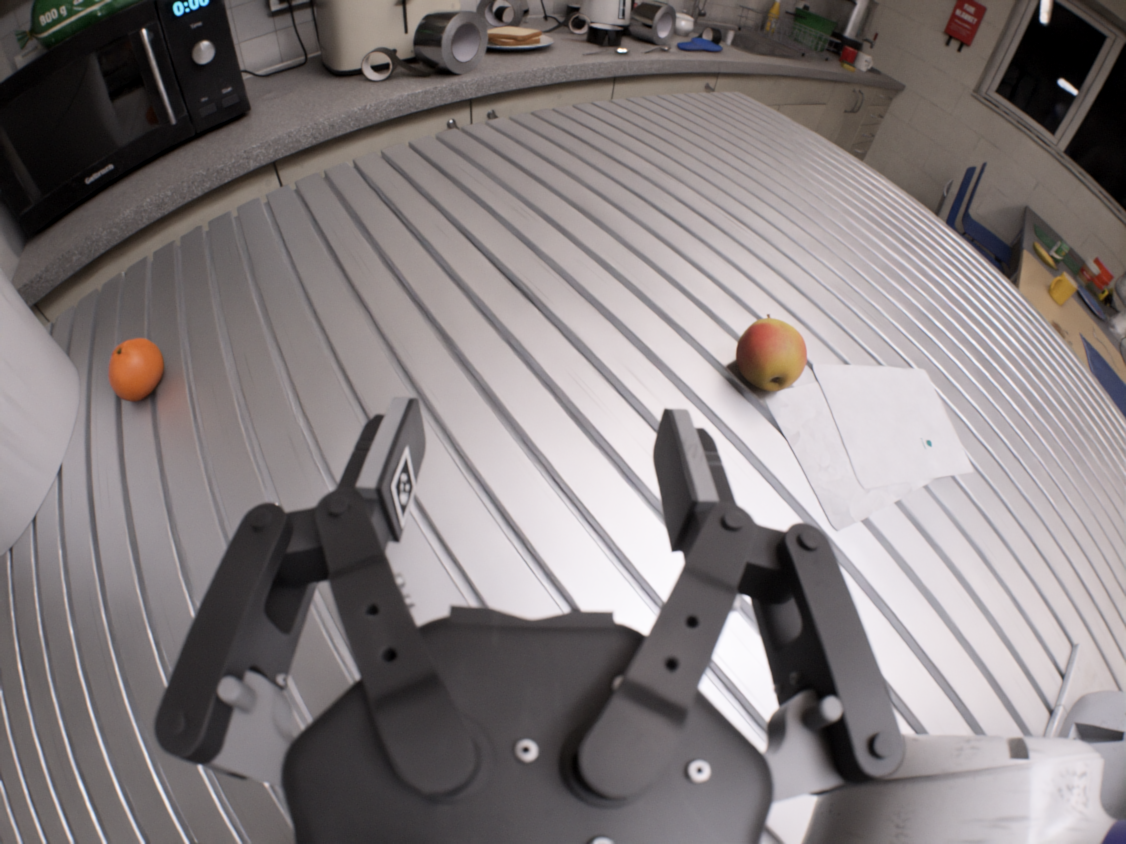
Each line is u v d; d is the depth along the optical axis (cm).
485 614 7.8
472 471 32.3
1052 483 34.9
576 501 30.9
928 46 155.6
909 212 65.5
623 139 62.3
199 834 14.8
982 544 30.3
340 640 24.9
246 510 27.4
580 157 57.5
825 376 38.5
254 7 63.5
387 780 5.2
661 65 89.0
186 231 55.4
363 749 5.5
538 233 46.1
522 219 47.3
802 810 19.6
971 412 39.1
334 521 8.8
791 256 49.2
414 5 62.6
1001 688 23.0
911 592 27.9
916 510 31.9
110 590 22.1
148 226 49.5
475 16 61.1
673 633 7.0
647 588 28.1
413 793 5.1
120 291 38.7
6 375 19.3
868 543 30.1
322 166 65.7
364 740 5.7
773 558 9.4
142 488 26.8
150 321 37.6
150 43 34.3
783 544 9.2
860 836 7.0
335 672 22.8
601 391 35.5
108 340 34.3
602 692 6.7
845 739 5.8
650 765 5.1
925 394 39.3
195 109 50.0
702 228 49.9
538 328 38.5
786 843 18.4
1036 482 35.0
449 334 37.4
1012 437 37.9
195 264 41.2
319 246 43.1
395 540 11.1
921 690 23.6
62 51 25.0
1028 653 24.3
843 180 67.0
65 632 19.2
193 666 5.8
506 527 30.3
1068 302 97.4
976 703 22.5
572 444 32.8
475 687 6.6
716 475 11.3
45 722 14.7
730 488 11.0
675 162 60.5
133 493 26.5
